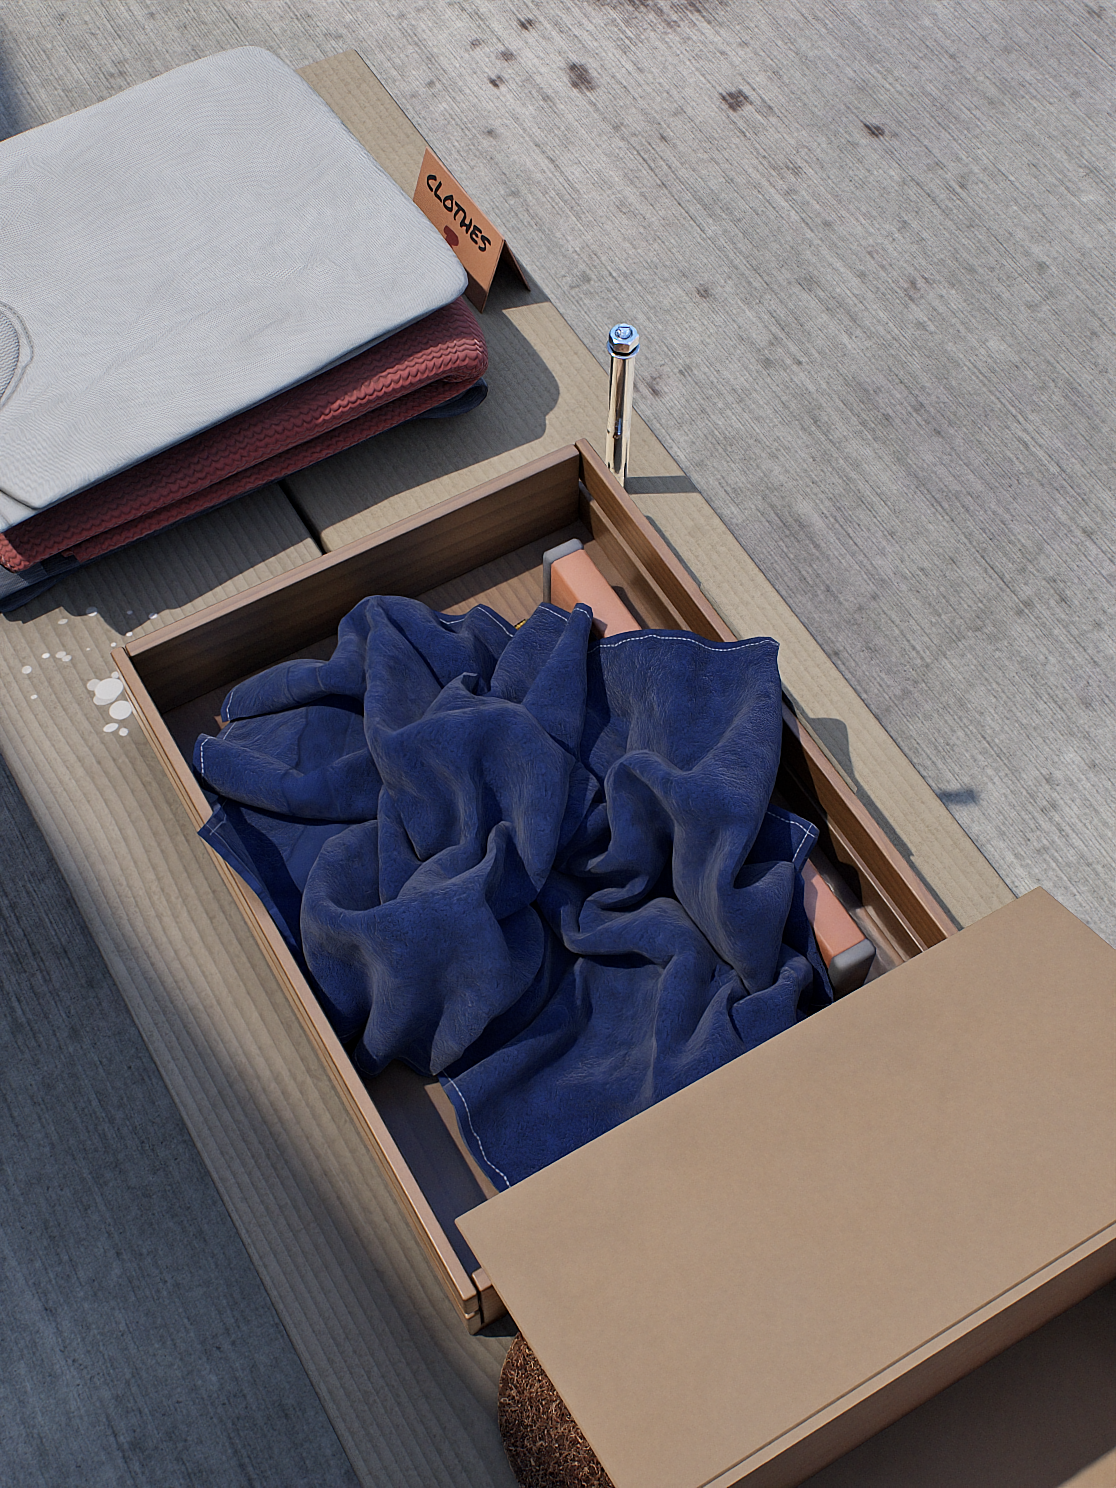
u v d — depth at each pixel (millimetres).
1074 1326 861
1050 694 1554
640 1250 679
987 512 1653
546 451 1135
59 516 1028
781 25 1989
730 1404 626
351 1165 903
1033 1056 713
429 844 913
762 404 1716
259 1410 1253
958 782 1509
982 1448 833
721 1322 650
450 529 1028
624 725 992
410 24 1986
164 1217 1320
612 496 1025
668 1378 638
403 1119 903
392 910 841
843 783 928
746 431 1699
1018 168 1879
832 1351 634
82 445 1003
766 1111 717
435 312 1082
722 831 876
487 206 1846
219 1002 947
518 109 1919
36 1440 1242
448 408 1135
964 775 1513
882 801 1010
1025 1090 702
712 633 981
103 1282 1296
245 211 1102
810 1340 639
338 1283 874
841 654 1573
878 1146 695
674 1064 859
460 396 1134
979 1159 682
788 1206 682
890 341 1757
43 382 1032
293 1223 888
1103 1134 680
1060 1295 744
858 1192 681
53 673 1049
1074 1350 855
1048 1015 727
